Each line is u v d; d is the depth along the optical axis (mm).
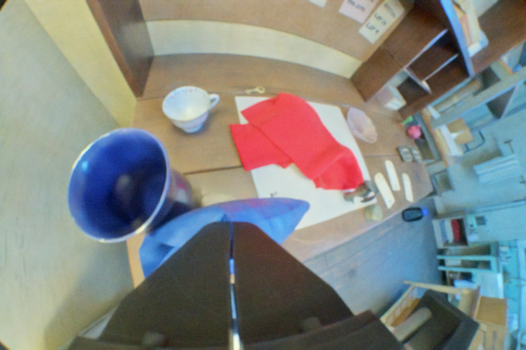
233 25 292
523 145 672
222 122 295
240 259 56
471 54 223
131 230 82
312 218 292
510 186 880
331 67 487
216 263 52
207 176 257
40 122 148
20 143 111
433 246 1682
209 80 318
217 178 262
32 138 135
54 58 145
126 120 476
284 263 56
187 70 310
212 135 281
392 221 1446
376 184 386
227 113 305
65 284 169
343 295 1040
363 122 459
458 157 715
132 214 134
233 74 345
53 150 188
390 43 331
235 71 351
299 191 300
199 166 258
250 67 372
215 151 274
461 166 1531
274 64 409
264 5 246
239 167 280
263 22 291
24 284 89
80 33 153
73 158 250
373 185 251
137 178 137
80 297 194
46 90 148
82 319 175
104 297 266
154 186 168
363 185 257
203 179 254
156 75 281
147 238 102
